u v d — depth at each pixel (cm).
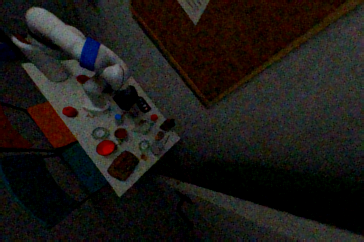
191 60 49.9
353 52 23.7
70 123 61.5
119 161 58.9
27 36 44.7
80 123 63.8
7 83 105.9
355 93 26.1
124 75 41.4
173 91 71.9
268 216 19.6
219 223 34.1
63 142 77.3
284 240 17.0
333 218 44.2
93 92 51.7
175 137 92.7
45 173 55.5
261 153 51.3
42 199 46.5
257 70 34.9
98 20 90.9
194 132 79.6
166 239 115.6
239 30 33.5
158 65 68.8
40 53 50.8
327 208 31.1
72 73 73.4
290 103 35.1
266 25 29.3
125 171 58.5
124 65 42.0
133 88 50.7
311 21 24.5
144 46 68.6
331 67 26.5
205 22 38.5
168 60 61.0
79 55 32.9
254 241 24.0
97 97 55.9
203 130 71.5
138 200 117.9
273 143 45.2
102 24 89.8
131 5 56.6
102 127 66.9
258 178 43.9
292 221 17.2
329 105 29.8
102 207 102.2
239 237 28.6
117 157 61.1
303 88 31.4
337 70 26.1
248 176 47.3
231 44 36.6
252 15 30.1
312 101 31.5
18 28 44.2
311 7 23.6
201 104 61.1
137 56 79.3
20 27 44.7
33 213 40.5
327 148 34.6
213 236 47.5
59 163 100.5
